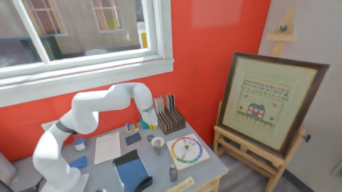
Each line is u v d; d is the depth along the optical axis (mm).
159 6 814
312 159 1191
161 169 748
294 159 1324
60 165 575
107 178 718
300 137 882
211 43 1092
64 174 596
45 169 537
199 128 1484
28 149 836
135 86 642
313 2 954
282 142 936
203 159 774
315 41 993
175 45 967
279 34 802
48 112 800
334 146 1041
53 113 813
